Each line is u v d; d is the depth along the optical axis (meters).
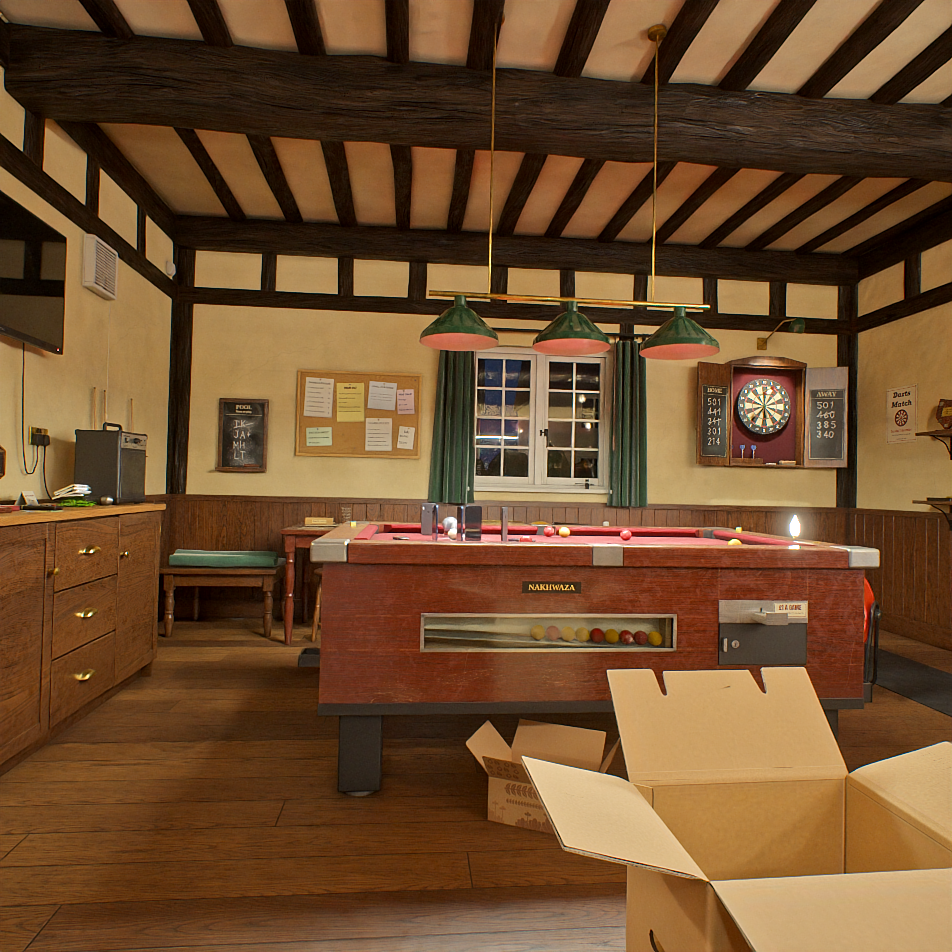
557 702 2.132
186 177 4.201
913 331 4.687
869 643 3.160
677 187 4.187
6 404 2.844
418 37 2.836
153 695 3.063
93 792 2.108
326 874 1.695
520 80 3.003
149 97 2.835
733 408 5.248
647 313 5.190
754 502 5.267
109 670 2.833
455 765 2.372
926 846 1.065
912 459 4.668
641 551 2.141
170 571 4.159
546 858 1.791
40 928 1.469
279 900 1.586
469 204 4.510
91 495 3.087
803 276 5.213
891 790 1.168
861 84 3.092
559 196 4.354
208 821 1.945
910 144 3.190
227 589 4.849
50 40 2.793
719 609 2.191
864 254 5.188
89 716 2.776
